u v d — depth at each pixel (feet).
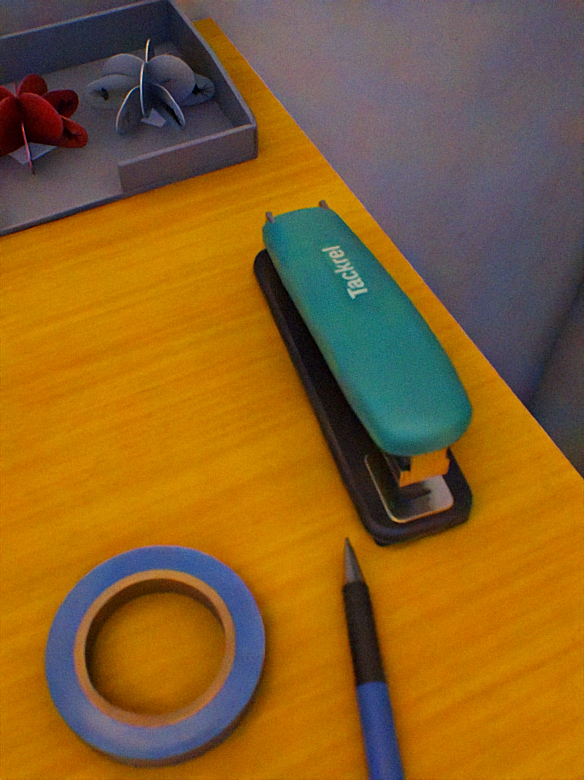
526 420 1.099
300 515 1.016
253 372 1.142
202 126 1.431
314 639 0.927
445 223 2.509
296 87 1.891
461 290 2.822
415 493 0.996
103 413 1.101
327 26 1.808
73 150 1.392
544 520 1.014
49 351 1.161
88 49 1.515
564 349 3.393
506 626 0.937
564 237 2.864
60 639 0.888
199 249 1.278
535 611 0.948
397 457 0.944
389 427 0.883
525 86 2.223
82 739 0.837
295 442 1.077
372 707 0.854
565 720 0.879
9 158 1.379
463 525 1.010
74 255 1.269
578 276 3.108
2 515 1.014
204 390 1.124
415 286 1.236
